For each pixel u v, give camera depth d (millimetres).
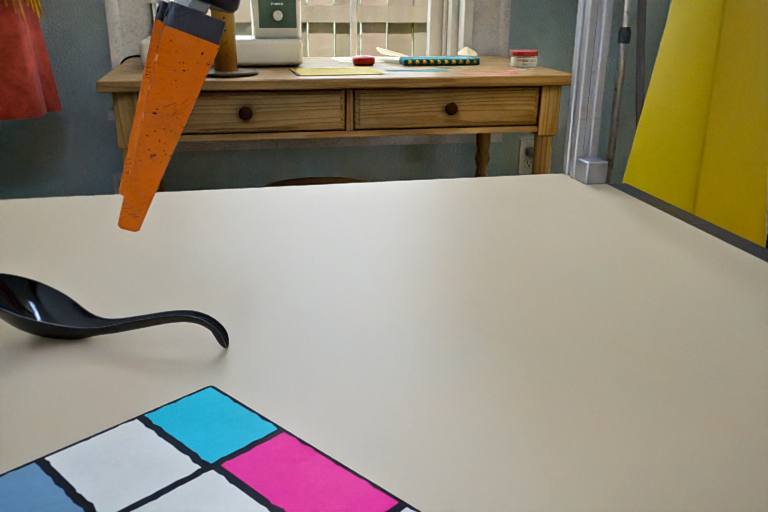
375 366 447
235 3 385
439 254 637
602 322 509
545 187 858
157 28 465
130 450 363
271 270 597
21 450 363
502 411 400
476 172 2238
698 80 1264
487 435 379
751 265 619
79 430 380
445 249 650
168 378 431
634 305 537
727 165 1294
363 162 2260
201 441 370
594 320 512
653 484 342
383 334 488
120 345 470
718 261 627
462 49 2037
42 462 353
